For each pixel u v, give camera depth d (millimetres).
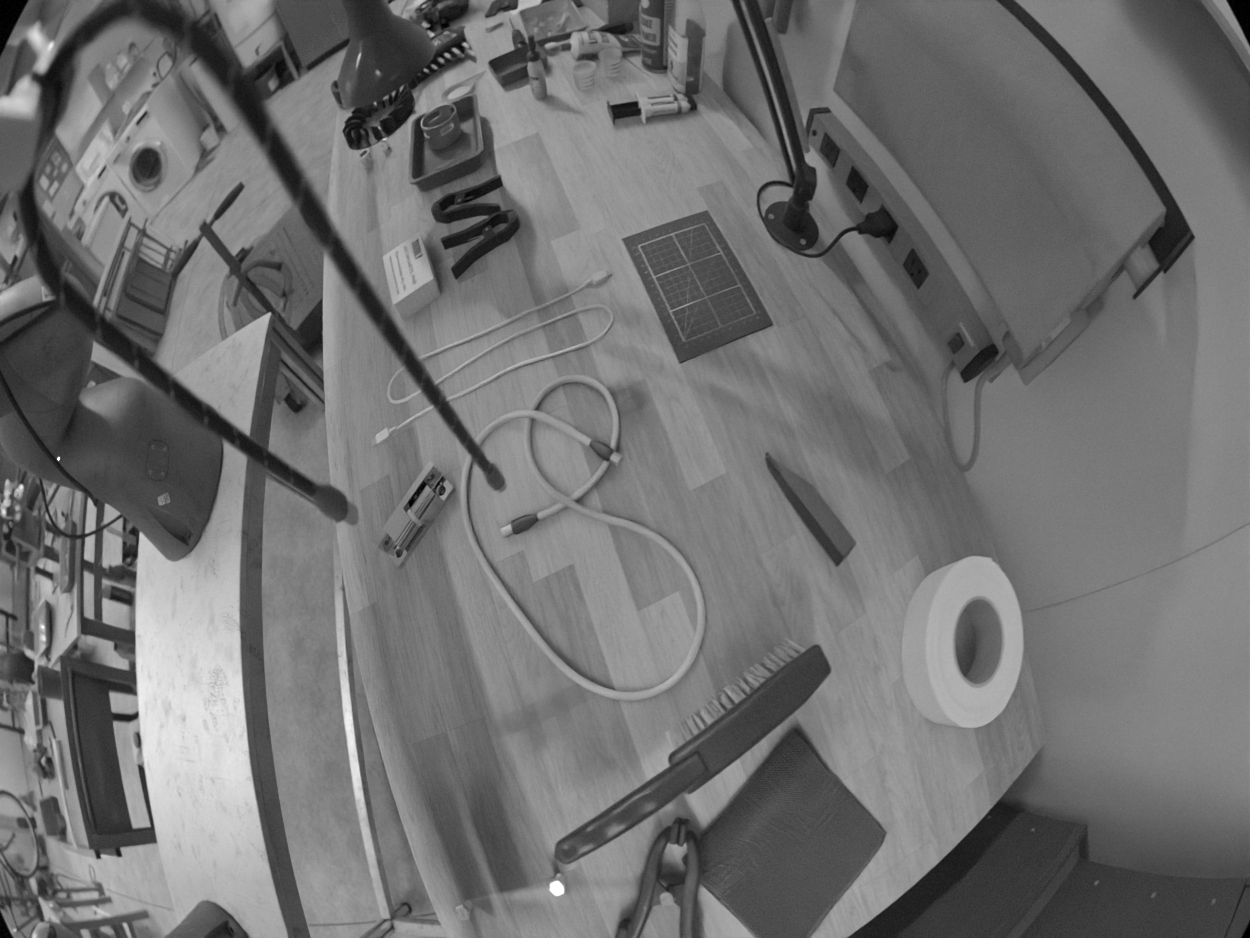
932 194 278
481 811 389
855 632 427
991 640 382
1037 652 398
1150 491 208
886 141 300
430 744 408
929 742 388
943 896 392
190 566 478
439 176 600
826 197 582
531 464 479
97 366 1382
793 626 433
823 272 552
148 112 1537
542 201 598
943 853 347
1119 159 115
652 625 438
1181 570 170
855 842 358
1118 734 250
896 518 458
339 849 1101
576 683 425
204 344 1724
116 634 700
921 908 402
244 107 65
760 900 349
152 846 961
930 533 451
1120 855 205
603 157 622
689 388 507
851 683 413
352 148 684
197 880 334
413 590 453
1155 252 146
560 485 480
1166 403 174
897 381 505
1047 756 379
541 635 438
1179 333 143
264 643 1297
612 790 395
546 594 449
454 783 397
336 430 509
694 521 465
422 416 508
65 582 540
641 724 413
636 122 647
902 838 360
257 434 557
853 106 316
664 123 645
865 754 391
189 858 344
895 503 463
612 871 372
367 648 435
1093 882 210
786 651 426
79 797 333
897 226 435
